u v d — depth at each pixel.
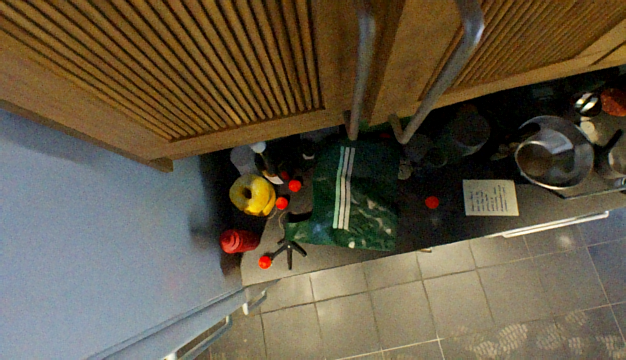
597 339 1.519
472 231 0.809
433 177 0.849
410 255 1.668
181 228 0.658
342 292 1.645
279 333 1.617
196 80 0.254
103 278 0.418
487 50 0.277
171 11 0.184
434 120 0.887
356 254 0.813
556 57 0.336
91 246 0.409
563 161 0.819
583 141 0.780
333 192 0.853
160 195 0.603
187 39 0.205
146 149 0.352
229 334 1.631
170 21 0.186
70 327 0.354
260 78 0.265
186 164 0.748
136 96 0.259
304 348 1.593
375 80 0.288
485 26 0.235
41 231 0.344
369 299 1.629
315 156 0.828
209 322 0.698
